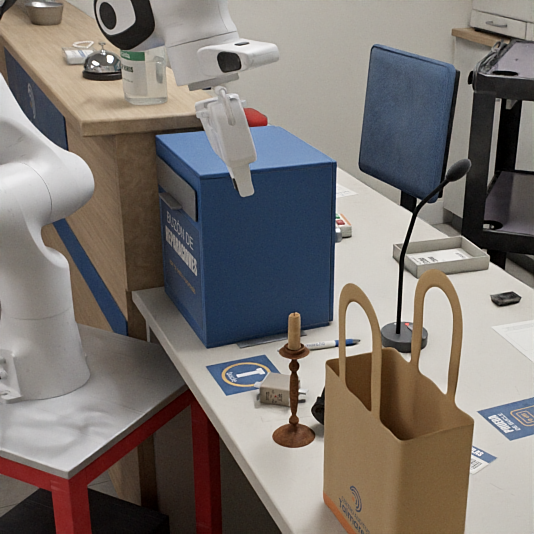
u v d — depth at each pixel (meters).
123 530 1.741
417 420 1.082
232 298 1.496
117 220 1.687
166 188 1.560
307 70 3.725
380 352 0.925
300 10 3.618
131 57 1.621
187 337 1.546
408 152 2.891
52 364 1.527
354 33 3.757
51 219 1.466
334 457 1.091
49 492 1.841
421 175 2.851
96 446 1.411
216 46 1.076
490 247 2.292
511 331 1.604
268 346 1.526
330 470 1.109
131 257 1.684
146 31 1.101
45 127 2.268
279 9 3.578
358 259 1.889
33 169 1.433
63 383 1.544
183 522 1.963
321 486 1.179
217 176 1.404
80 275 2.181
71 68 1.941
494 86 2.139
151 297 1.688
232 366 1.459
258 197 1.448
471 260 1.838
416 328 1.051
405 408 1.103
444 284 0.983
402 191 3.072
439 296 1.732
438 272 0.991
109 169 1.677
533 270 3.772
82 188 1.499
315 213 1.506
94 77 1.837
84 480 1.392
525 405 1.378
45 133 2.285
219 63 1.073
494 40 3.635
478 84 2.147
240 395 1.379
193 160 1.459
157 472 1.893
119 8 1.099
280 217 1.479
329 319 1.602
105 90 1.762
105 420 1.478
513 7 3.560
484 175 2.223
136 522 1.763
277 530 2.090
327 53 3.736
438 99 2.746
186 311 1.591
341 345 1.012
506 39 3.652
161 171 1.572
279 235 1.491
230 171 1.191
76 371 1.563
